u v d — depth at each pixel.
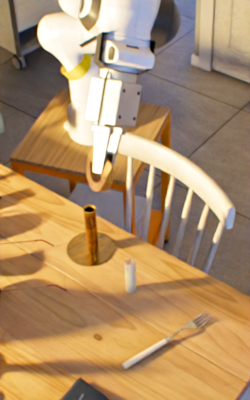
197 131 3.036
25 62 3.438
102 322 1.356
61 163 1.967
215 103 3.190
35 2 3.282
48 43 1.825
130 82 1.132
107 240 1.519
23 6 3.242
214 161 2.881
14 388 1.250
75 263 1.474
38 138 2.057
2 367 1.285
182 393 1.232
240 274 2.420
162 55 3.519
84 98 1.931
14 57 3.426
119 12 1.096
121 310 1.377
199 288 1.412
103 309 1.380
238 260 2.469
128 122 1.156
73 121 2.017
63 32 1.800
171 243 2.542
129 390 1.241
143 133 2.058
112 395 1.234
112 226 1.553
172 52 3.538
